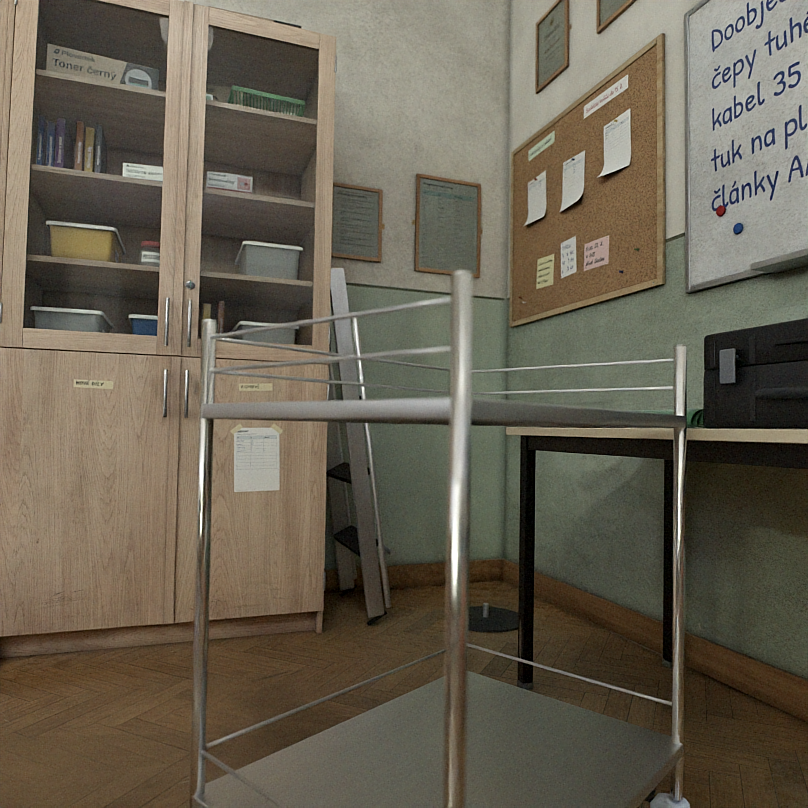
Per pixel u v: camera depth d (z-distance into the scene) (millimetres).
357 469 2263
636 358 2188
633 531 2177
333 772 958
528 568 1730
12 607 1835
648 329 2137
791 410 1058
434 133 2942
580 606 2415
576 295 2507
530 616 1729
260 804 872
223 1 2620
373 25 2851
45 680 1716
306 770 962
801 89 1609
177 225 2016
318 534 2157
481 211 3018
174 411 1999
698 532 1908
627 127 2242
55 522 1880
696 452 1180
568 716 1161
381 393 2818
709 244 1882
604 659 1960
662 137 2077
